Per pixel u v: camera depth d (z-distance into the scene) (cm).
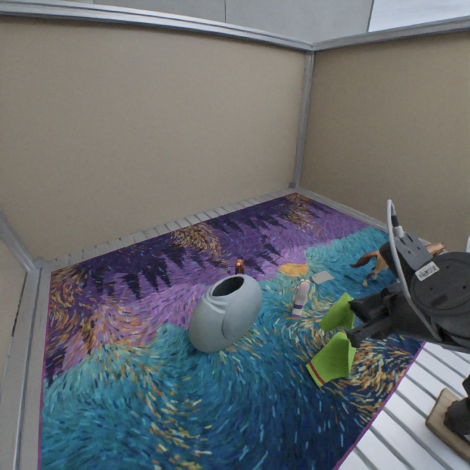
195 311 38.8
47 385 36.6
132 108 63.3
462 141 59.1
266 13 93.4
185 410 34.6
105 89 57.0
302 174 118.9
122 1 65.0
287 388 37.6
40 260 65.1
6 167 51.8
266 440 30.9
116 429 31.7
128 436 31.0
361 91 78.4
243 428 32.3
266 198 110.1
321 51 84.8
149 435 31.2
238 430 32.0
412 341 43.9
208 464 28.4
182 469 27.8
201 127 79.2
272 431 31.9
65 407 33.8
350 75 79.4
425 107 63.9
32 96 48.5
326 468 27.6
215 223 89.1
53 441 29.6
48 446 29.0
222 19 85.0
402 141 73.2
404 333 23.3
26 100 48.2
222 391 37.3
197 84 70.7
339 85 84.5
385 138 77.6
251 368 40.9
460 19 48.2
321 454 29.1
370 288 57.9
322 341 45.4
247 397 36.4
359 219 91.6
